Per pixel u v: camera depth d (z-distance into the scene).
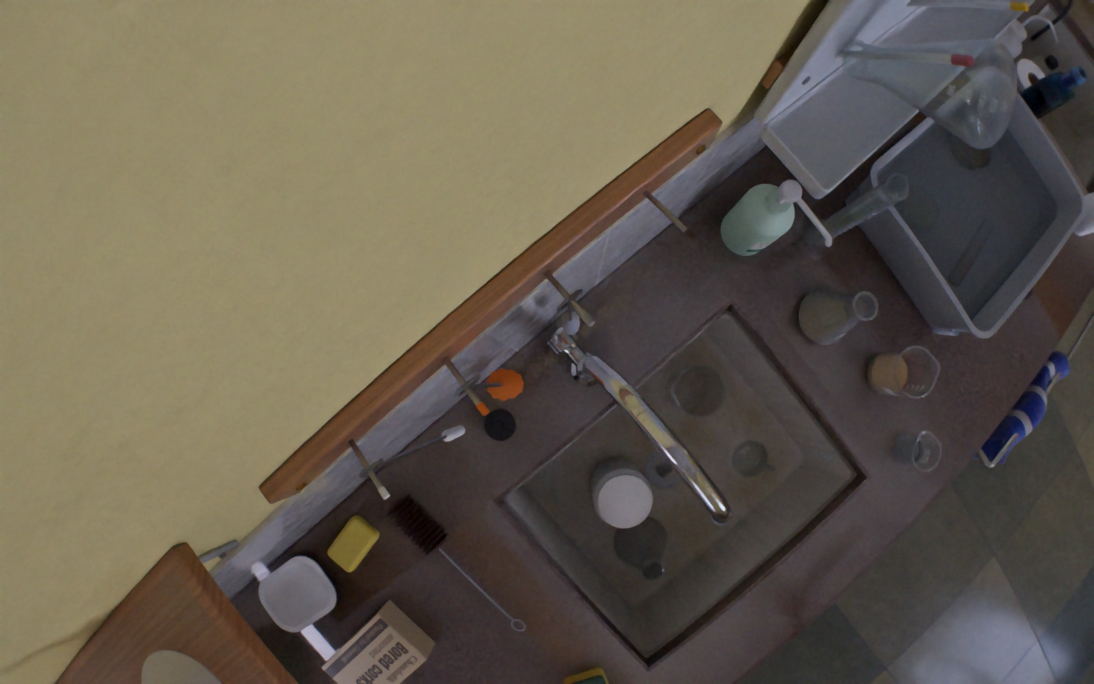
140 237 0.108
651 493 0.908
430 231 0.244
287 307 0.200
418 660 0.730
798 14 0.333
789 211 0.686
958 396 0.808
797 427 0.958
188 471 0.250
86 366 0.124
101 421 0.150
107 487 0.186
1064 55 0.964
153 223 0.109
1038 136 0.713
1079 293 0.818
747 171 0.828
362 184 0.170
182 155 0.100
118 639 0.321
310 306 0.215
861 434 0.806
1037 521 1.657
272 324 0.201
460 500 0.802
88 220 0.090
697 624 0.807
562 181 0.318
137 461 0.193
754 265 0.820
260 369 0.226
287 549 0.798
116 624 0.322
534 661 0.789
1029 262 0.729
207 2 0.074
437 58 0.141
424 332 0.384
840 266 0.820
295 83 0.110
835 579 0.794
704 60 0.297
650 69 0.256
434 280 0.306
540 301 0.582
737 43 0.307
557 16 0.161
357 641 0.731
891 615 1.645
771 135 0.491
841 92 0.514
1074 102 1.035
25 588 0.170
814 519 0.824
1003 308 0.697
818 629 1.645
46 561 0.176
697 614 0.825
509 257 0.380
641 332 0.815
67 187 0.079
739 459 1.055
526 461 0.805
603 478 0.911
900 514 0.799
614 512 0.881
